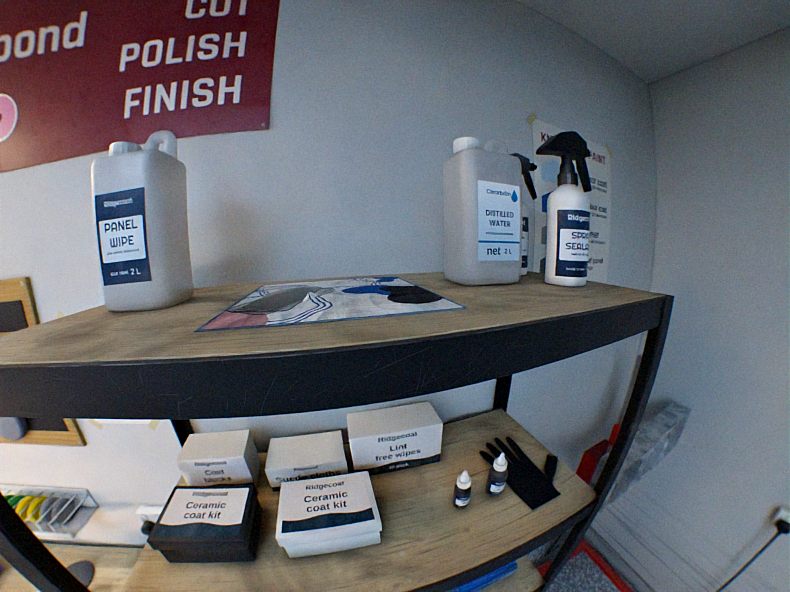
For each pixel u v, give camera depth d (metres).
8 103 0.232
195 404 0.136
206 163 0.427
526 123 0.610
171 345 0.151
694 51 0.492
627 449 0.333
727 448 0.569
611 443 0.773
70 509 0.386
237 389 0.143
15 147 0.261
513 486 0.440
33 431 0.354
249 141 0.445
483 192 0.346
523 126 0.609
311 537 0.298
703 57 0.499
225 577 0.248
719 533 0.516
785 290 0.432
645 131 0.780
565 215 0.346
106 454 0.444
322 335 0.181
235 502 0.332
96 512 0.446
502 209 0.359
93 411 0.113
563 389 0.859
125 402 0.121
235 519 0.301
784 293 0.435
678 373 0.808
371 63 0.474
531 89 0.594
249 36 0.383
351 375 0.163
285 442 0.506
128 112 0.343
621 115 0.720
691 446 0.708
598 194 0.735
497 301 0.277
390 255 0.578
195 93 0.383
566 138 0.331
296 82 0.442
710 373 0.674
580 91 0.645
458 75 0.533
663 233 0.856
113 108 0.329
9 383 0.088
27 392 0.094
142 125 0.361
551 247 0.377
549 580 0.428
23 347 0.117
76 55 0.266
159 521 0.260
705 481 0.620
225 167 0.442
